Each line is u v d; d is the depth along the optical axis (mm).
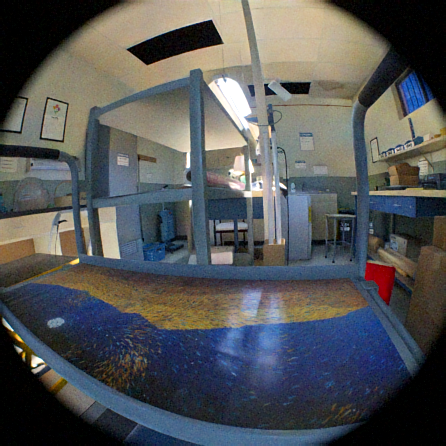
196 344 204
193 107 484
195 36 1857
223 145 1219
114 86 2528
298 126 3849
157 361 172
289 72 2785
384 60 141
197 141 492
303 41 1902
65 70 1567
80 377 108
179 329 234
